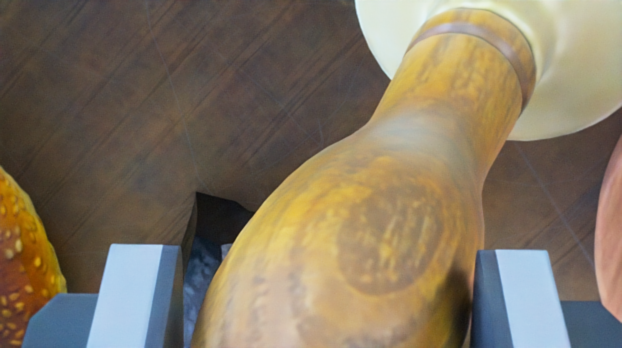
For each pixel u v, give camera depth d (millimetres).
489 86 205
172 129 364
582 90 234
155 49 357
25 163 375
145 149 367
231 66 355
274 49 352
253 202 368
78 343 159
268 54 352
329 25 347
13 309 362
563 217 356
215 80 357
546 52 221
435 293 166
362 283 161
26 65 364
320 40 349
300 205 170
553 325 155
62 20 358
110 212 376
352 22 346
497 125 203
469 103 200
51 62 362
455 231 174
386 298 161
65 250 383
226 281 165
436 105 197
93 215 377
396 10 236
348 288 160
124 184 372
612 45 230
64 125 369
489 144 200
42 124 369
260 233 168
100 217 377
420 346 162
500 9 217
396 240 166
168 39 355
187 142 365
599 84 234
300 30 349
